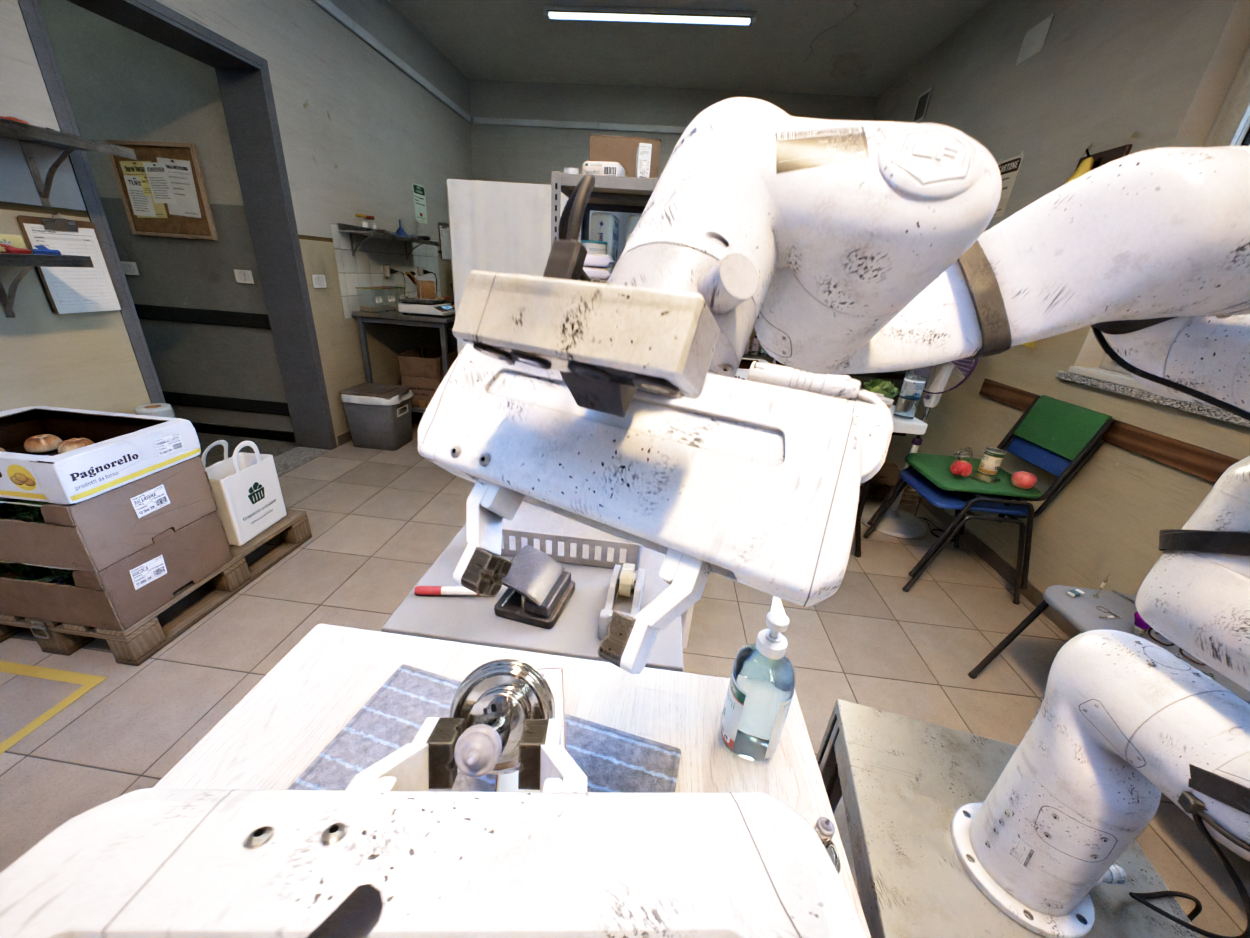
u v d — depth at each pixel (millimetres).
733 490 164
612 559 904
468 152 4783
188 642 1560
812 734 1397
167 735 1259
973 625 1913
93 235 1727
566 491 186
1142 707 367
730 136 209
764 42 3498
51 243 1609
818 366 286
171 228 2768
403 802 126
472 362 227
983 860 496
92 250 1728
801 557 148
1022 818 456
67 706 1316
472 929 95
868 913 489
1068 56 2181
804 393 170
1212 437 1473
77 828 114
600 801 129
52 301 1627
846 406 177
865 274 208
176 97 2504
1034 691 1607
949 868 503
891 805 561
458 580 197
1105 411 1836
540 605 718
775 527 154
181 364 3129
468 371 227
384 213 3495
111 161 2647
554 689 558
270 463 1963
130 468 1377
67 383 1705
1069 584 1915
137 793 126
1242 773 311
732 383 181
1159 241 217
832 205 196
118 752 1208
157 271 2895
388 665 614
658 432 186
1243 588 326
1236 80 1579
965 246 194
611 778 492
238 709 540
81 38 2441
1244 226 207
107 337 1816
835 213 196
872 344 295
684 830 121
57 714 1291
